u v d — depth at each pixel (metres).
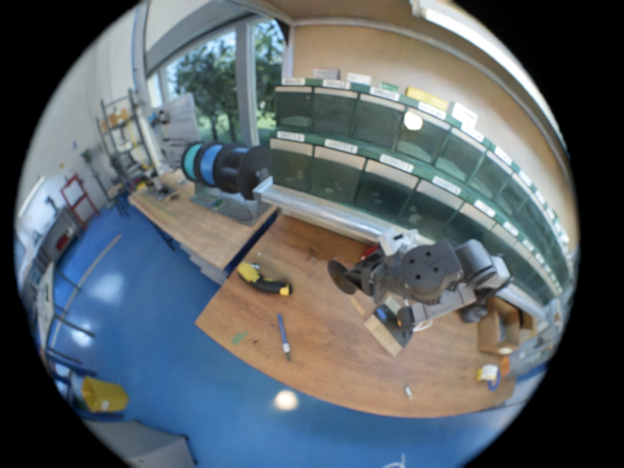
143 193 1.057
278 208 1.104
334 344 0.476
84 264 1.295
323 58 0.317
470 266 0.151
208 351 1.063
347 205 0.513
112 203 2.318
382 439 0.550
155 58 0.437
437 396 0.286
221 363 1.015
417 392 0.323
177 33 0.293
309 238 0.793
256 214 0.877
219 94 2.791
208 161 0.717
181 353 1.000
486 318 0.407
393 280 0.235
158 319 1.154
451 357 0.382
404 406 0.297
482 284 0.153
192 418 0.625
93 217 2.086
